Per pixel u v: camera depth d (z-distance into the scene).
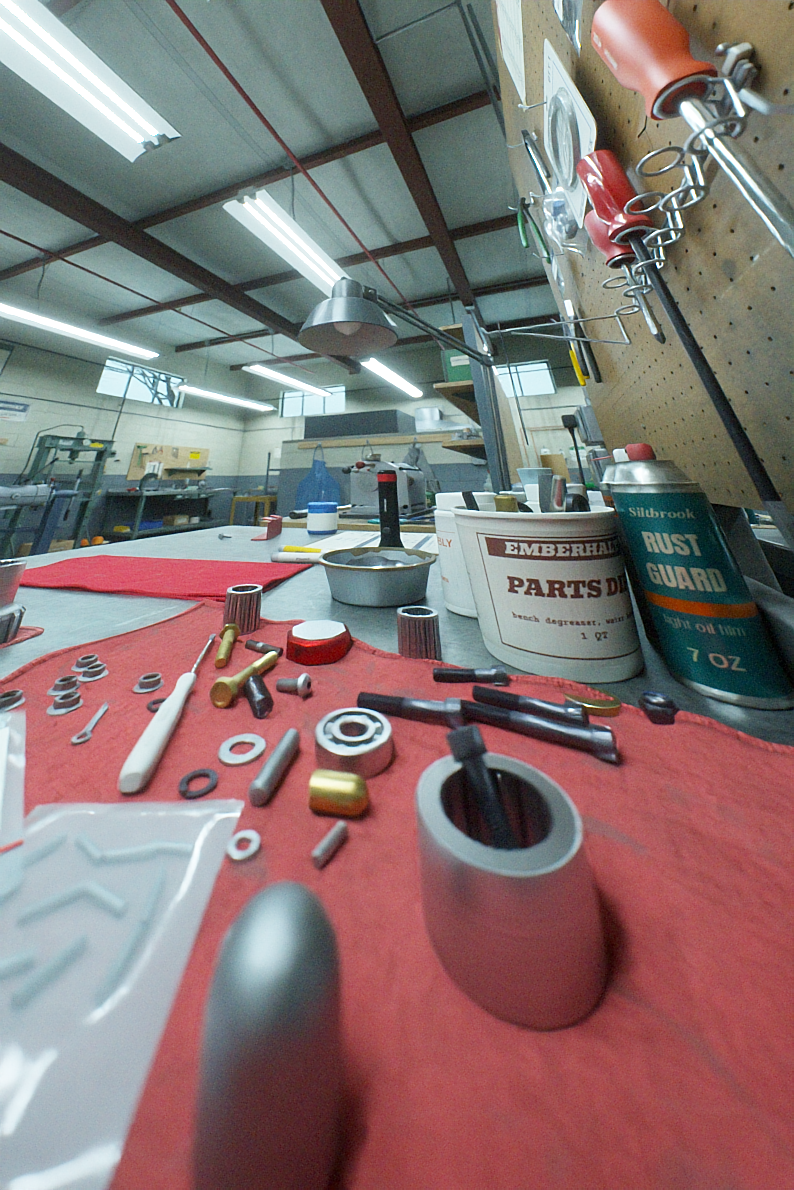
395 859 0.114
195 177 3.273
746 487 0.261
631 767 0.148
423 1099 0.070
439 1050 0.076
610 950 0.091
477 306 5.538
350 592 0.350
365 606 0.345
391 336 0.678
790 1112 0.068
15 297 5.103
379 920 0.098
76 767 0.153
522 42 0.587
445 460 3.537
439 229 3.500
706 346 0.267
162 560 0.554
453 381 1.196
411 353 7.728
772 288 0.190
